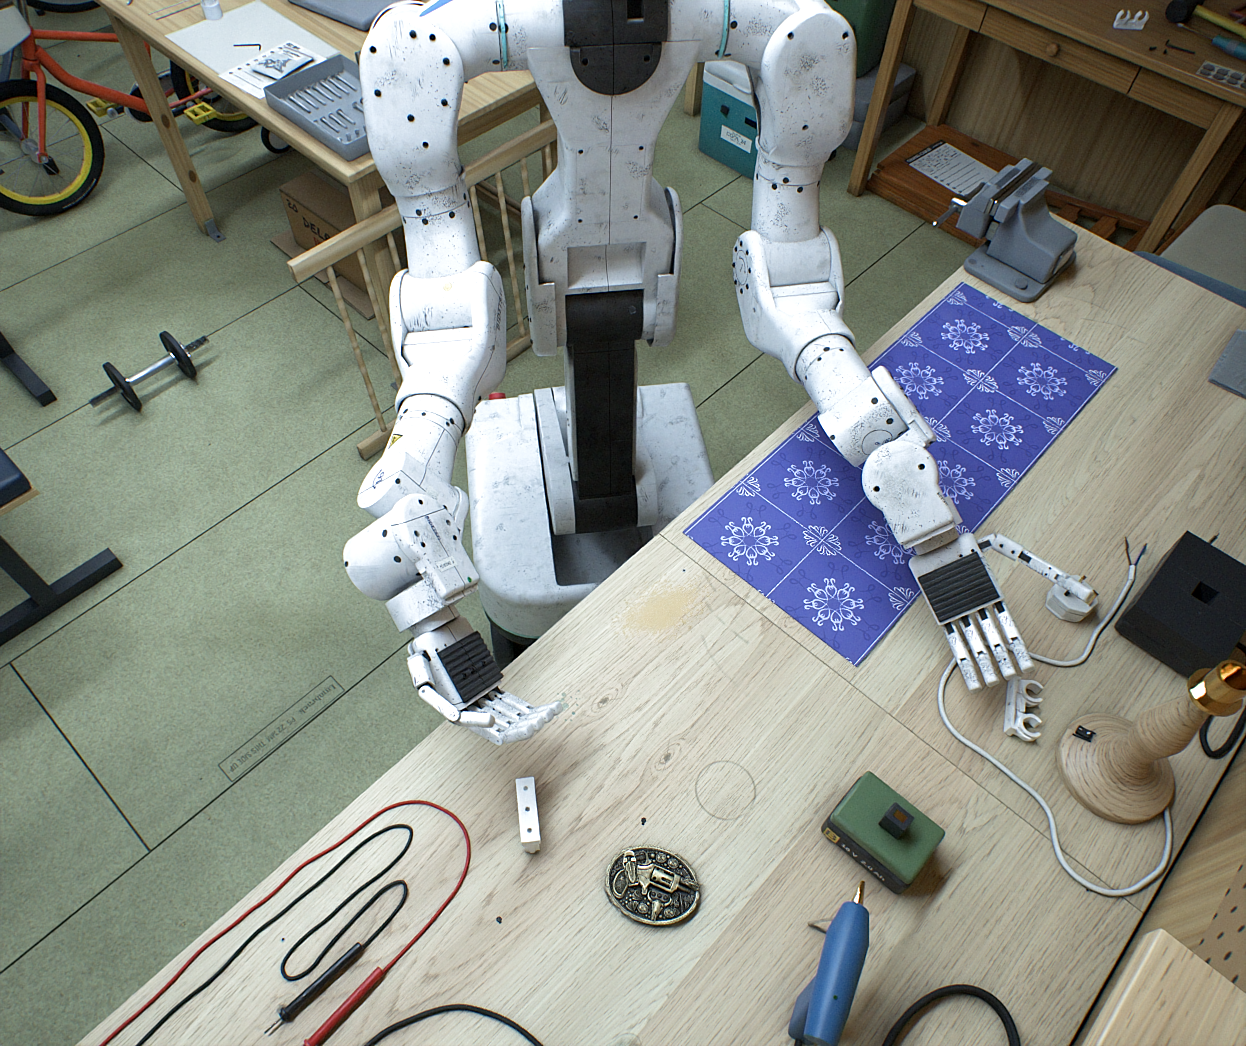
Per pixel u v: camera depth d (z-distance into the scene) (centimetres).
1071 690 105.4
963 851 94.4
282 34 214.2
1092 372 135.0
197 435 239.4
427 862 92.2
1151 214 298.6
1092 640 108.6
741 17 96.4
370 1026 83.6
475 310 106.7
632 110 104.0
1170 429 129.3
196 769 188.4
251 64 206.0
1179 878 91.0
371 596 92.2
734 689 104.2
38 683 198.1
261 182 302.2
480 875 91.6
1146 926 89.8
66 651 202.7
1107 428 129.0
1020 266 144.9
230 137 316.3
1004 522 118.9
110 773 187.3
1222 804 95.1
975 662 107.1
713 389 254.4
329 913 89.1
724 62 289.9
